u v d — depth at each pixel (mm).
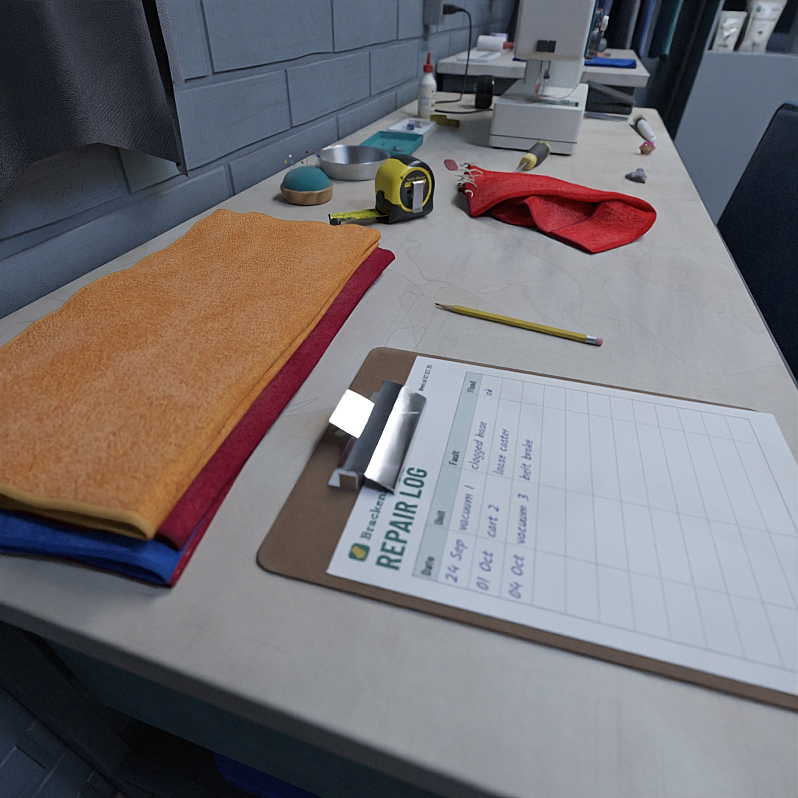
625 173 928
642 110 1481
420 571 270
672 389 411
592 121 1322
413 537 287
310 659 237
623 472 331
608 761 208
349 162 921
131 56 489
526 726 218
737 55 2330
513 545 285
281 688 227
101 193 548
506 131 1020
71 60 422
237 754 561
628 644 243
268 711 225
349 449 341
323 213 714
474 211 714
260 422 324
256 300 405
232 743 537
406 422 352
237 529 293
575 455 343
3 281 466
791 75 2315
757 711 225
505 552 281
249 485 319
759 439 360
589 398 392
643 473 331
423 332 470
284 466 332
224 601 258
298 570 270
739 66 2351
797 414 390
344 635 246
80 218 532
